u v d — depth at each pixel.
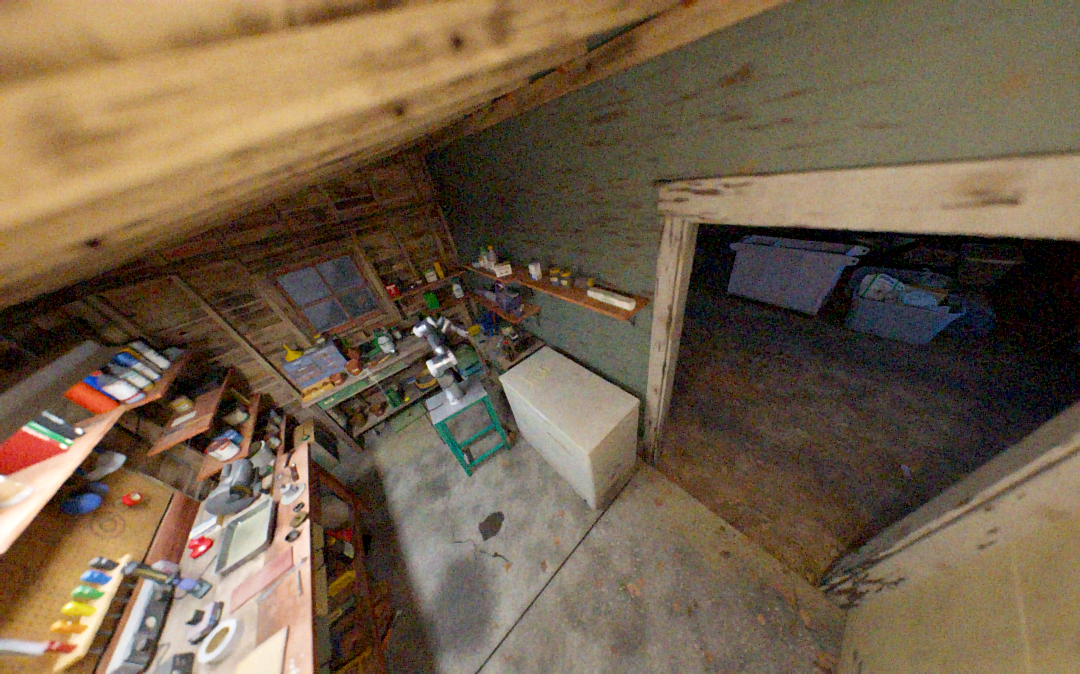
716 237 6.458
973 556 0.915
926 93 0.604
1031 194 0.555
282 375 2.638
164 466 1.727
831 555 1.637
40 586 0.959
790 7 0.681
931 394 2.366
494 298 2.527
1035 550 0.758
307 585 1.207
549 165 1.537
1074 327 2.688
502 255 2.482
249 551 1.314
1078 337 2.504
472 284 3.484
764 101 0.792
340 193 2.496
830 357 2.892
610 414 1.744
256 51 0.350
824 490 1.918
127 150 0.315
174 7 0.124
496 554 1.927
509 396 2.285
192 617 1.094
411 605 1.772
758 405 2.560
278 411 2.753
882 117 0.658
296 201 2.326
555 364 2.250
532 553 1.896
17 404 0.775
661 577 1.683
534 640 1.553
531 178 1.707
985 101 0.558
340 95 0.412
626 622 1.551
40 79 0.272
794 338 3.220
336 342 2.883
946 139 0.612
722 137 0.904
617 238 1.421
